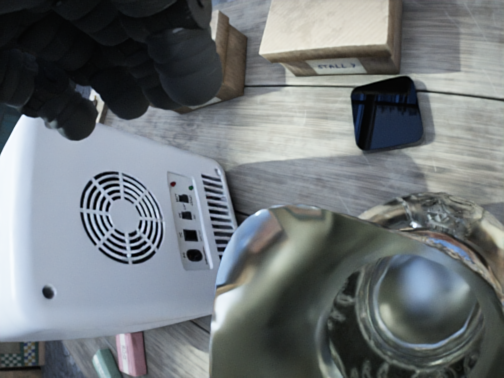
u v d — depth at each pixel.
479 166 0.234
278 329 0.129
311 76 0.363
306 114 0.359
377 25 0.244
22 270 0.165
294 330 0.138
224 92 0.418
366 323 0.254
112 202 0.245
